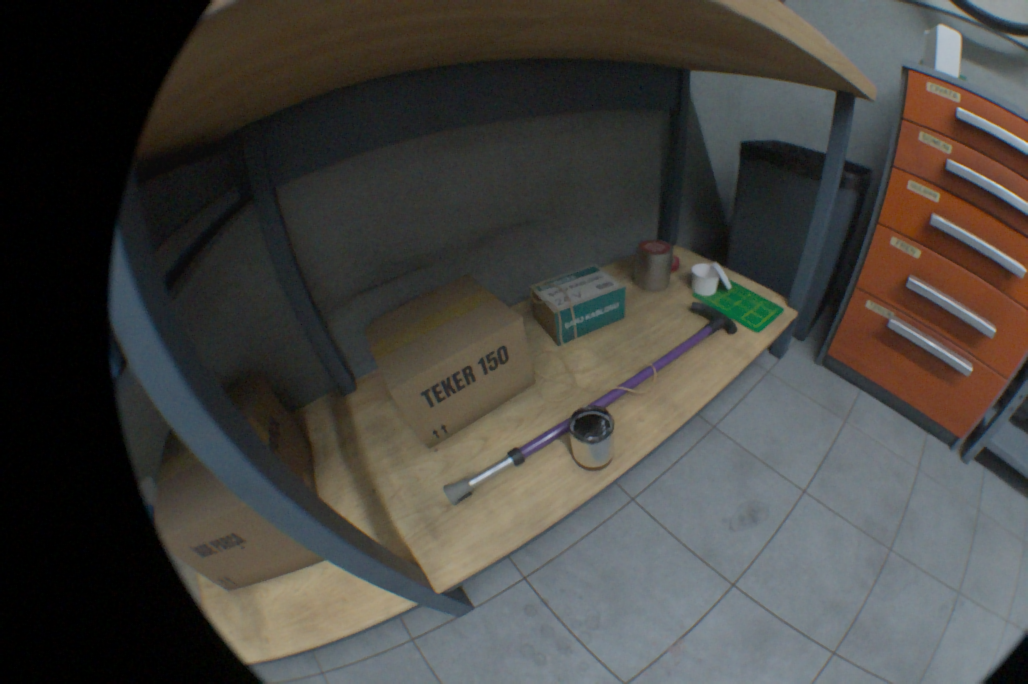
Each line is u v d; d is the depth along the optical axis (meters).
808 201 0.935
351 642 0.325
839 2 0.754
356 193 0.562
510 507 0.506
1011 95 0.435
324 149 0.429
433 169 0.665
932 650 0.269
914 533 0.551
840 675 0.320
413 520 0.456
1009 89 0.430
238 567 0.197
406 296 0.755
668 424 0.661
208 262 0.337
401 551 0.404
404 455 0.558
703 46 0.414
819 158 1.120
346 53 0.195
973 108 0.403
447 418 0.580
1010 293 0.480
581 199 1.002
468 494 0.497
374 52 0.235
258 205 0.363
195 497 0.166
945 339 0.674
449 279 0.824
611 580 0.564
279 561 0.267
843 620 0.428
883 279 0.780
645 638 0.461
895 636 0.349
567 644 0.445
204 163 0.171
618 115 0.935
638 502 0.714
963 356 0.635
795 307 0.979
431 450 0.577
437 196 0.703
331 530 0.208
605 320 0.892
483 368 0.605
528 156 0.817
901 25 0.636
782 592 0.516
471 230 0.807
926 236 0.641
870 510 0.637
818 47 0.312
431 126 0.563
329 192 0.515
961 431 0.670
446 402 0.565
